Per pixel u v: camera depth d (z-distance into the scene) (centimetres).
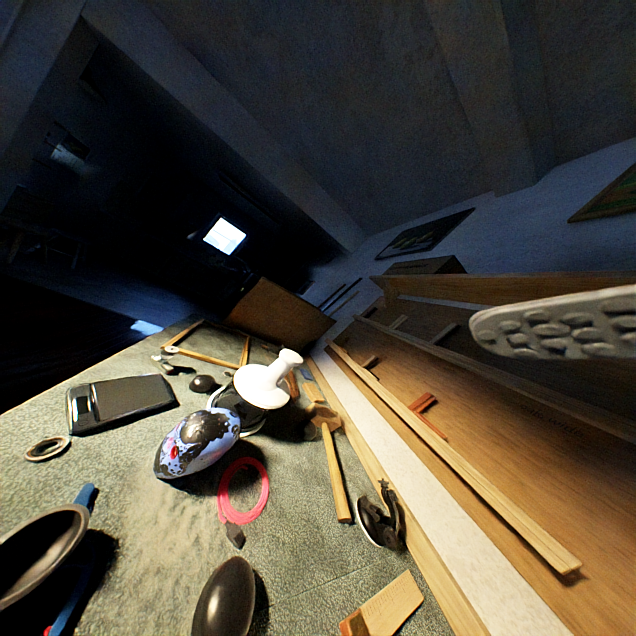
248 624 15.9
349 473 42.0
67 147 184.2
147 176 276.2
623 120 54.7
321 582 22.6
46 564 14.1
